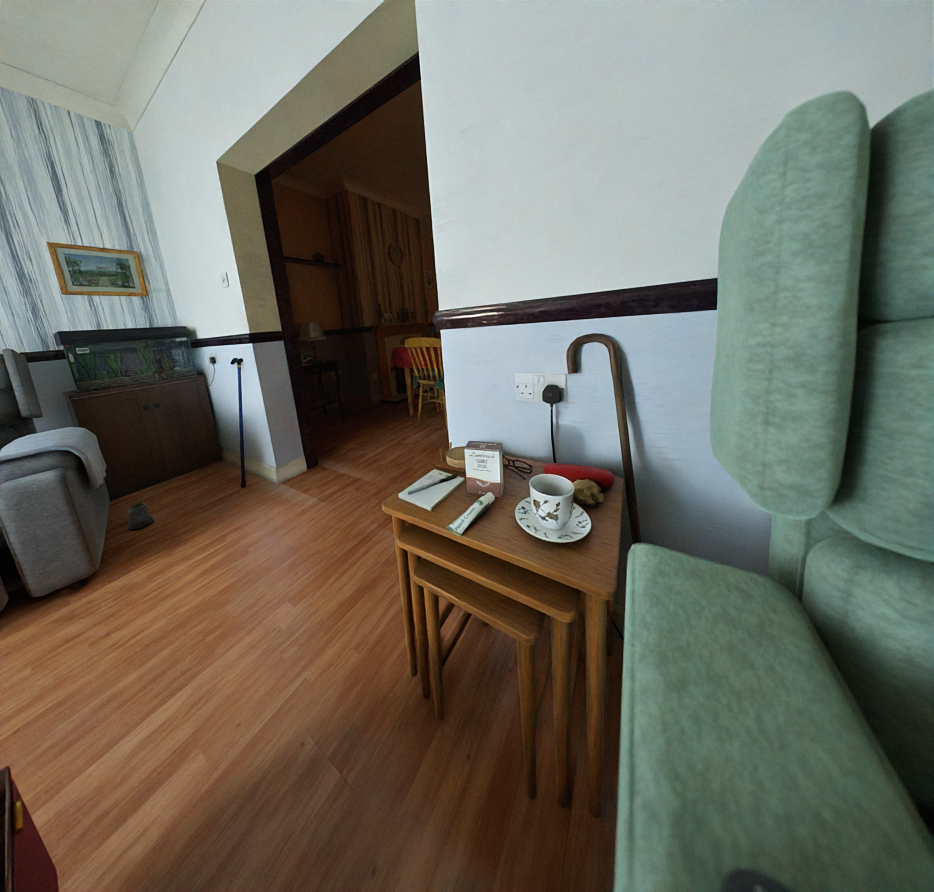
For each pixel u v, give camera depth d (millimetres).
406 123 2460
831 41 483
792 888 157
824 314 248
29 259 1824
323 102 1268
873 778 189
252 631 981
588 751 546
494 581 542
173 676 867
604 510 626
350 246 3430
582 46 658
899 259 254
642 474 761
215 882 530
